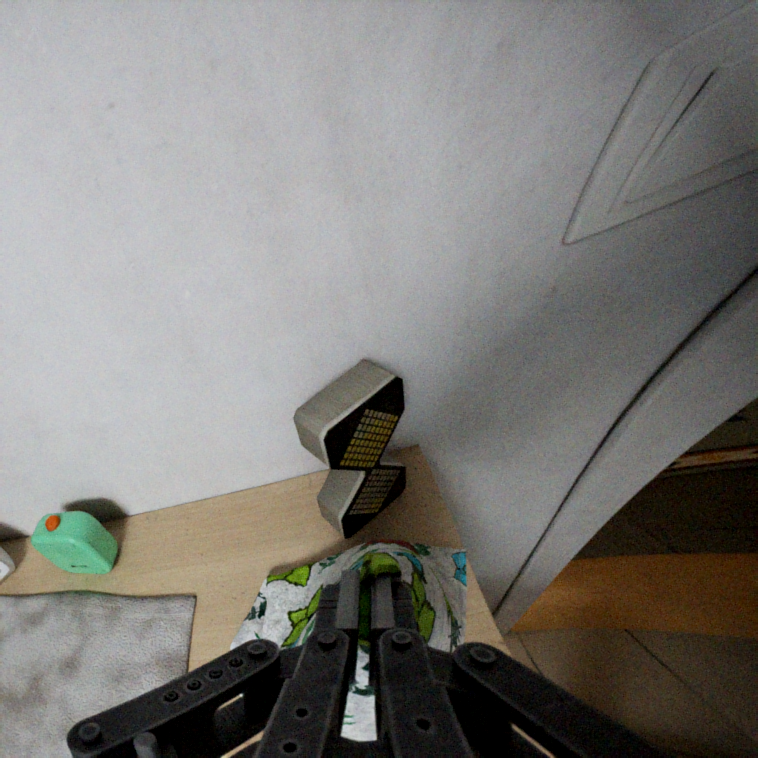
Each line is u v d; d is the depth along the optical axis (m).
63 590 0.460
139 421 0.388
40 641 0.413
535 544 0.505
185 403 0.368
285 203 0.236
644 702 0.657
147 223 0.255
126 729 0.076
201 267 0.276
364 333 0.298
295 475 0.426
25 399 0.379
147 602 0.392
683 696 0.650
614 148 0.188
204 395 0.360
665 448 0.331
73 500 0.491
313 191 0.227
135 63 0.184
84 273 0.285
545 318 0.262
